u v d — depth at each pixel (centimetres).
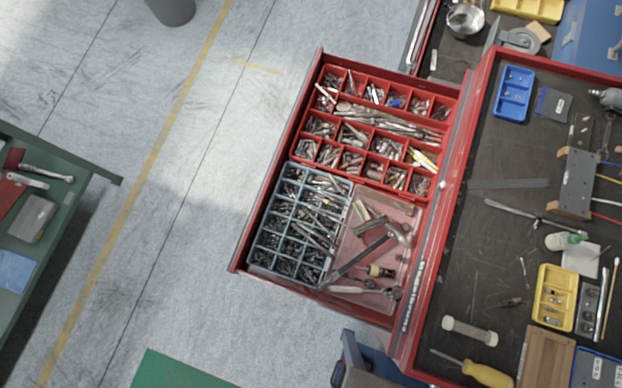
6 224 151.3
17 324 161.7
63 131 186.5
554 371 54.8
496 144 66.8
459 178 63.4
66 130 186.6
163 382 151.8
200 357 154.2
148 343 156.8
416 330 57.2
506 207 62.7
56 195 153.7
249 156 177.7
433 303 60.0
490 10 104.4
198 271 164.0
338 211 77.1
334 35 193.8
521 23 102.7
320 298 74.0
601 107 67.7
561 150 64.6
